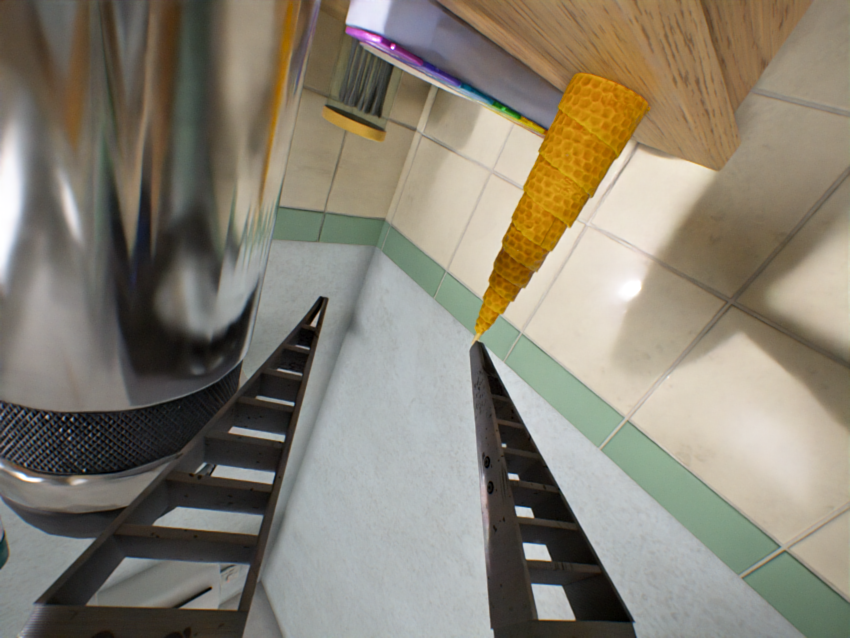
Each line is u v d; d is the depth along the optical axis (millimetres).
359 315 740
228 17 64
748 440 330
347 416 800
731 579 354
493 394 165
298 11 76
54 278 73
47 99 58
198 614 78
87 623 71
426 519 650
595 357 417
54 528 117
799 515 311
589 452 440
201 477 96
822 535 303
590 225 411
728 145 231
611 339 404
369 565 787
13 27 53
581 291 422
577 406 436
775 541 325
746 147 315
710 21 153
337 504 860
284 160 97
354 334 757
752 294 321
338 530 867
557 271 441
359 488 790
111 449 103
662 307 368
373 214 627
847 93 275
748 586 346
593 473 438
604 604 123
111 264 75
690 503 365
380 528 749
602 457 429
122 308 81
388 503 723
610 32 114
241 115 75
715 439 347
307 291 646
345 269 672
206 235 84
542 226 196
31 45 55
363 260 687
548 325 453
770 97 303
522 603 110
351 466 805
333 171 534
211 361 107
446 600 631
